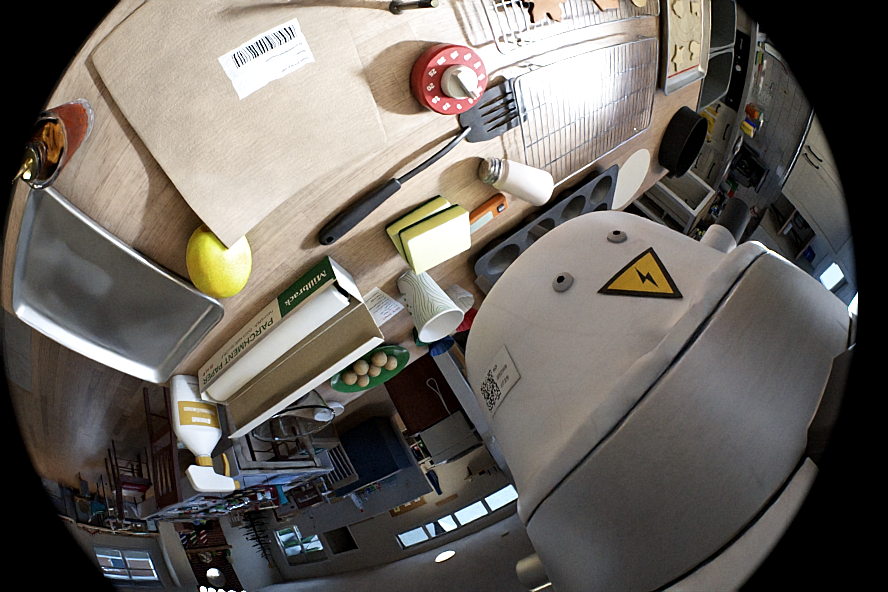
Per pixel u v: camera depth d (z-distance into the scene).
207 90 0.161
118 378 1.200
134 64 0.093
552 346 0.051
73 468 1.240
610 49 0.275
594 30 0.259
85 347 0.216
